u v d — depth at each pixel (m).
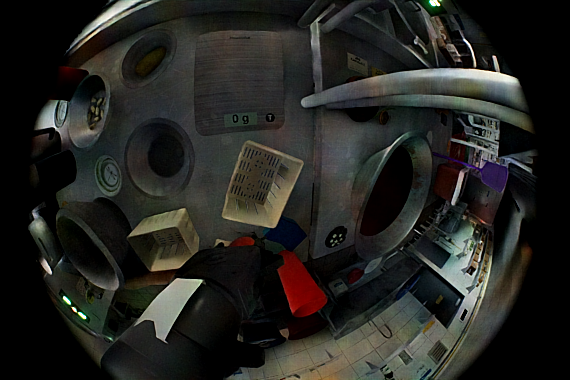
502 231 1.208
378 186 0.389
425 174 0.405
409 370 0.545
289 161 0.300
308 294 0.280
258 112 0.266
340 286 1.710
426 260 2.312
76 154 0.136
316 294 0.280
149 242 0.265
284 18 0.205
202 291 0.091
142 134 0.191
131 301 1.181
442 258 1.930
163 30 0.116
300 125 0.319
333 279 1.836
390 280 1.514
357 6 0.122
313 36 0.258
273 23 0.206
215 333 0.064
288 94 0.285
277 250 0.426
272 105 0.269
